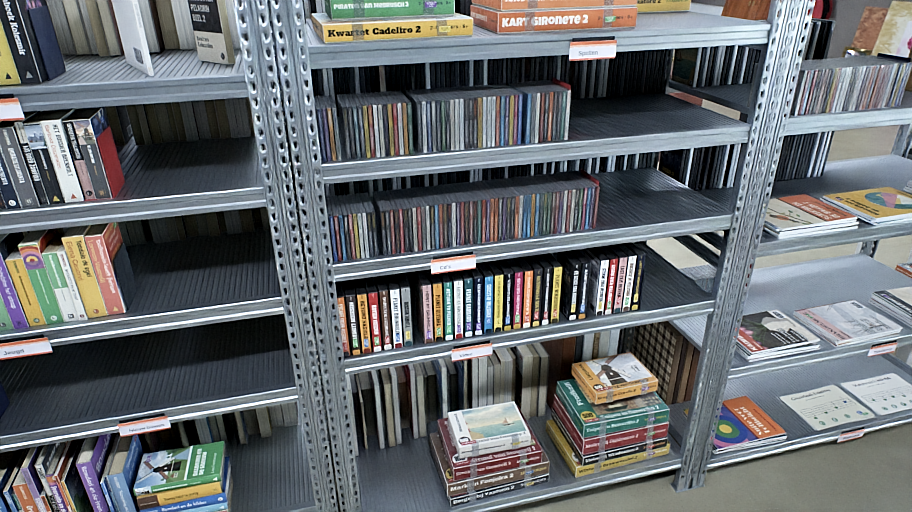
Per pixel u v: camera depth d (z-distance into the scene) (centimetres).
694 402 209.8
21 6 117.5
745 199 177.5
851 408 249.9
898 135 260.5
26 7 119.7
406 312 166.7
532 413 241.3
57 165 129.2
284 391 165.6
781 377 268.8
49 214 131.2
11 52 118.9
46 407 160.2
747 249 185.8
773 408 251.0
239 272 165.6
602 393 204.8
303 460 203.3
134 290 155.4
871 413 247.1
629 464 219.8
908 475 234.1
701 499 225.2
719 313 194.4
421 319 171.7
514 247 165.0
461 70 185.1
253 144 171.5
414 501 206.3
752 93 166.5
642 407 213.0
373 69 178.4
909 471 235.8
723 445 228.2
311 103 134.4
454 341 173.8
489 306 172.7
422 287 164.4
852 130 663.6
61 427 153.4
